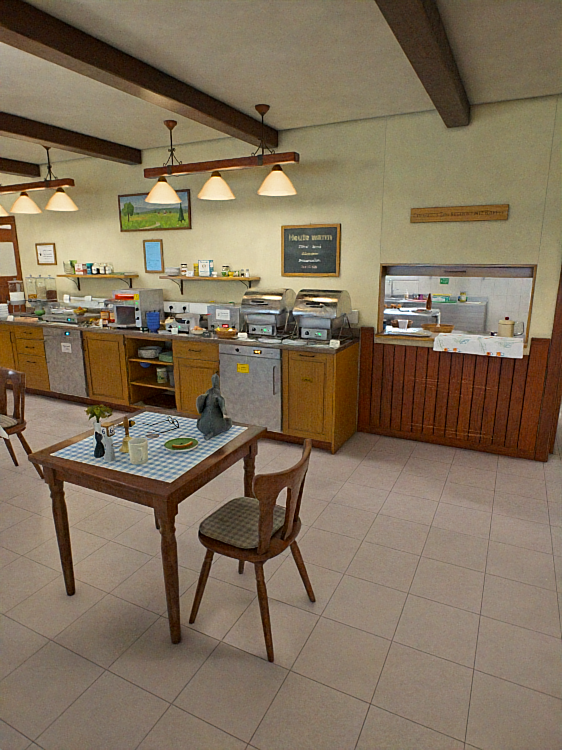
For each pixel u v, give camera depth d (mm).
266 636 1890
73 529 2828
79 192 5340
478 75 2862
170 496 1739
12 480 3454
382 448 4020
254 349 3988
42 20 2084
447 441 4043
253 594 2278
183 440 2209
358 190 3934
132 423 2406
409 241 3841
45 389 5424
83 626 2077
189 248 4830
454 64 2622
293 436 4119
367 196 3912
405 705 1702
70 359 5074
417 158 3675
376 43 2435
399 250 3893
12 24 1967
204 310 4840
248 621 2107
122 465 1968
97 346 4877
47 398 5485
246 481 2418
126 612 2161
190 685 1787
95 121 3809
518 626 2065
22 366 5520
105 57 2412
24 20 2011
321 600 2236
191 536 2757
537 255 3453
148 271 5117
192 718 1656
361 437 4268
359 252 4047
